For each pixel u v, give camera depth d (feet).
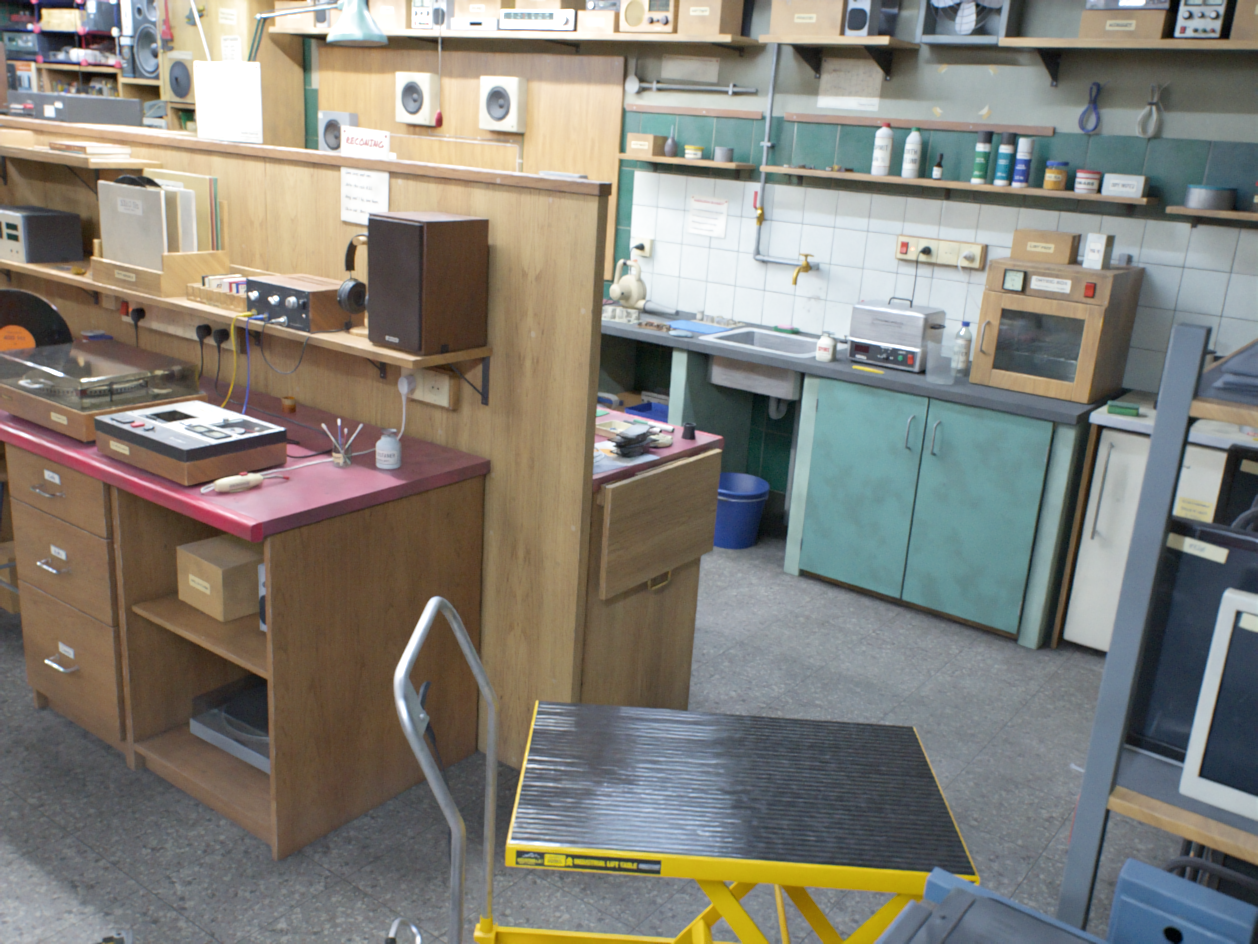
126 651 9.547
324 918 8.247
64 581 9.816
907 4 14.736
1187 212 12.749
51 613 10.069
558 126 18.299
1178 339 4.384
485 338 9.392
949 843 5.982
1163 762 5.188
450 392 9.707
